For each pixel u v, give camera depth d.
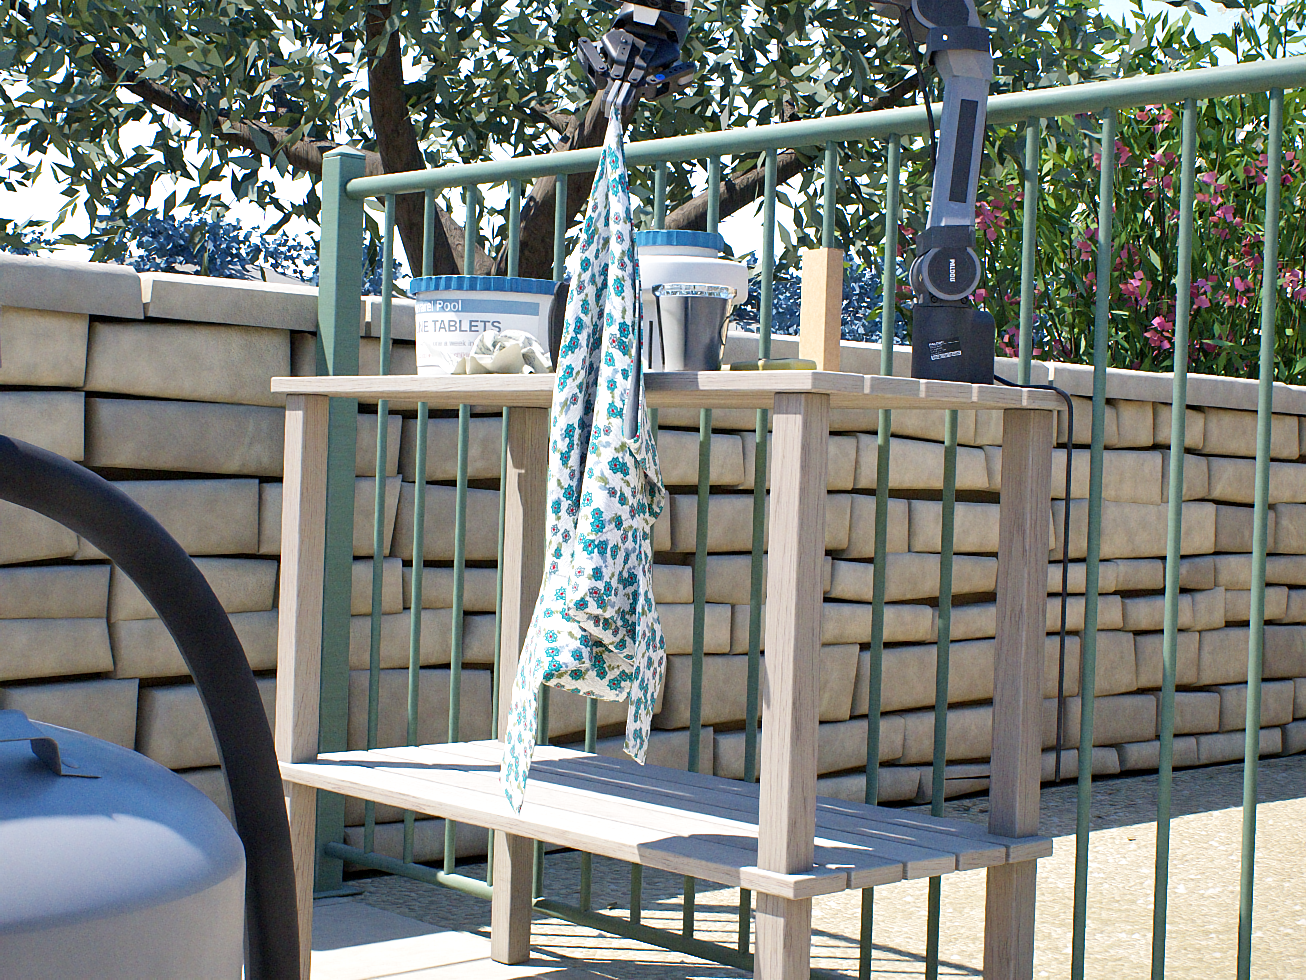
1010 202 8.628
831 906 3.349
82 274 3.046
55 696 3.055
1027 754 2.263
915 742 4.401
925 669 4.408
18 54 8.303
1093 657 2.269
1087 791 2.271
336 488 3.284
